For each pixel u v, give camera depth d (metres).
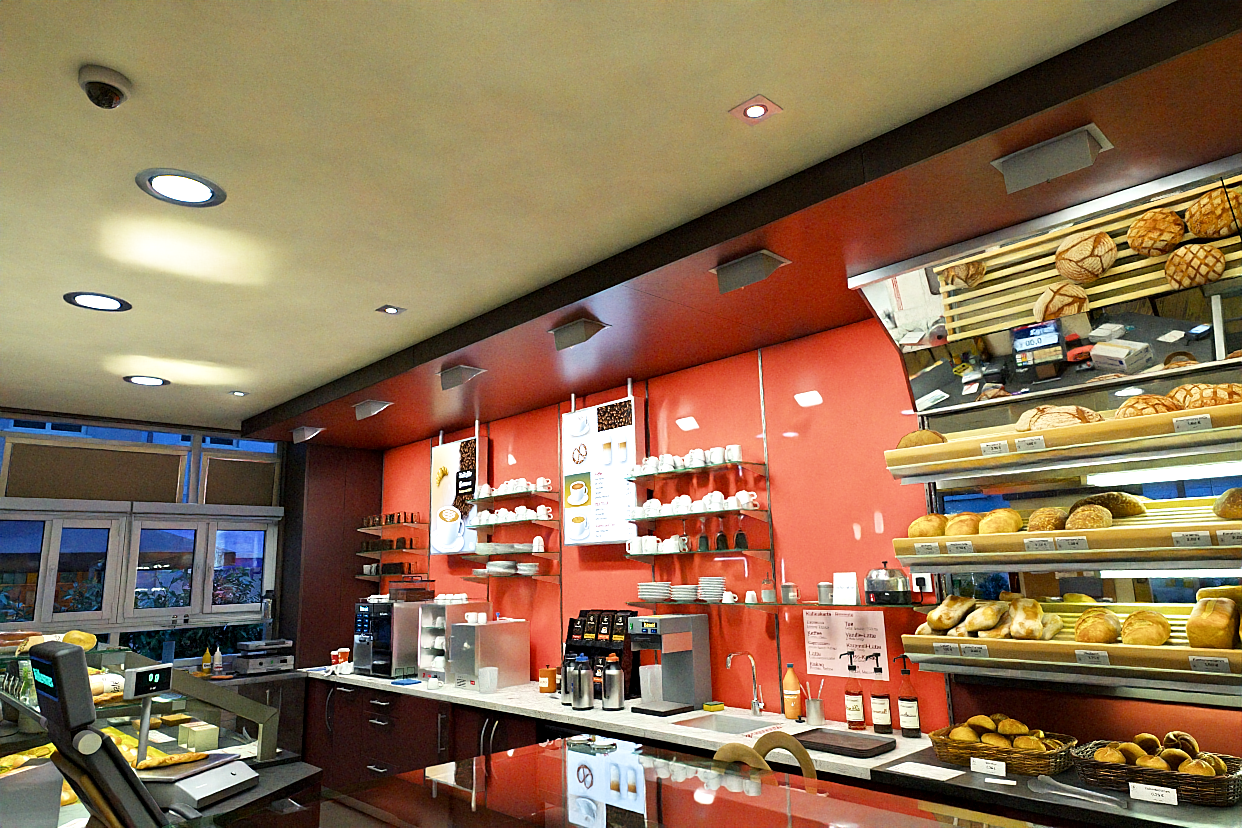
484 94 2.145
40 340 4.183
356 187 2.634
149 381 5.126
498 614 5.198
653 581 4.566
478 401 5.295
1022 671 2.712
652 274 3.118
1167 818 2.185
